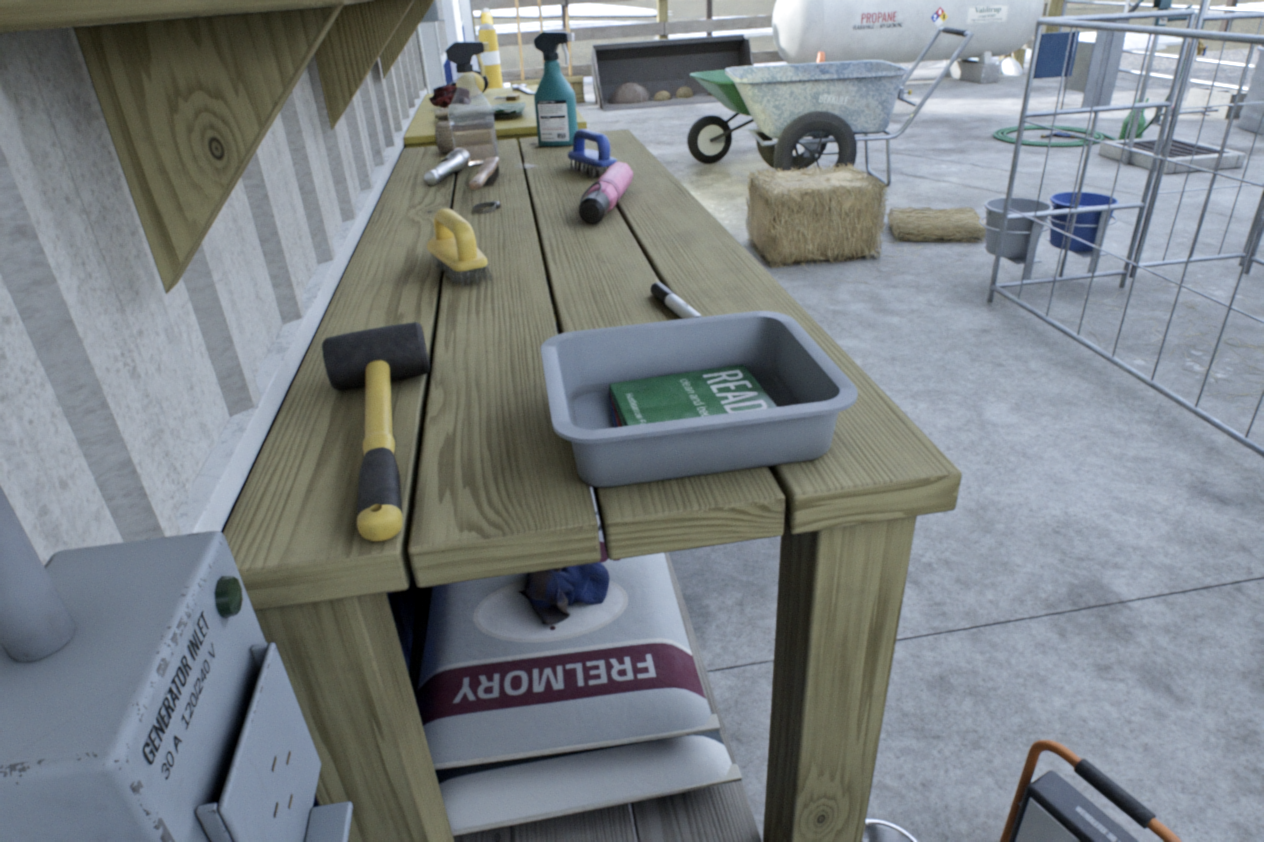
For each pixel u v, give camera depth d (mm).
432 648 1128
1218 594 1732
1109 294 3252
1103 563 1842
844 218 3665
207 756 368
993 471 2193
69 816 304
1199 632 1640
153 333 603
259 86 518
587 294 1034
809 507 629
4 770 293
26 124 470
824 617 714
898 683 1573
